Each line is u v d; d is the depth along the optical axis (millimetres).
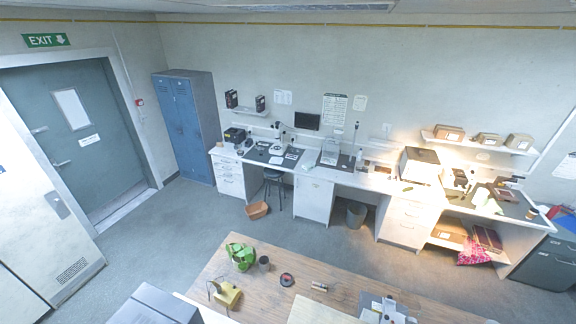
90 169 2755
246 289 1419
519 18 1804
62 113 2390
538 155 2032
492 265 2536
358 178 2529
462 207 2144
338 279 1482
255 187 3500
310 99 2778
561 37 1774
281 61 2672
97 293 2220
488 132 2272
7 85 1989
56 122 2359
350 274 1513
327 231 2923
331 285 1448
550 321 2059
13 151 1606
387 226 2565
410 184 2445
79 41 2274
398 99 2420
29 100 2138
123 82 2743
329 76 2560
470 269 2491
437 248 2721
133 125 2991
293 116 2981
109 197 3044
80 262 2177
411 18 2045
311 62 2554
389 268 2489
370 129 2694
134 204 3304
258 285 1442
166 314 860
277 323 1260
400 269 2480
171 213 3163
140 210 3206
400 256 2620
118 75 2673
